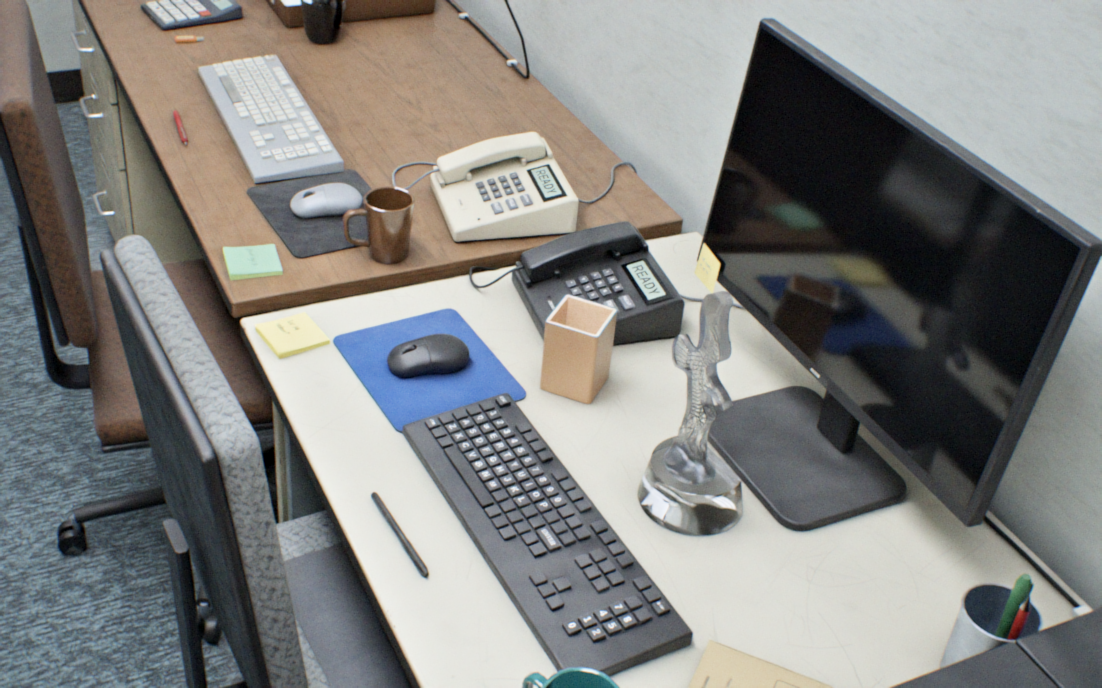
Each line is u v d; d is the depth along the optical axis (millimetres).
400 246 1980
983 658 1172
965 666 1163
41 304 2145
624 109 2358
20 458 2672
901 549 1572
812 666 1413
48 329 2179
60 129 2178
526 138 2163
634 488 1624
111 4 2718
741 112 1691
